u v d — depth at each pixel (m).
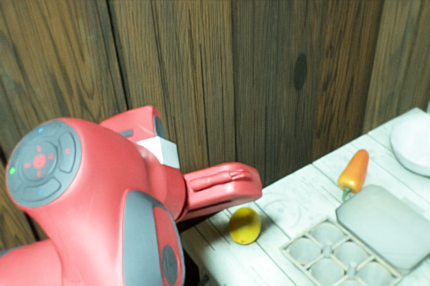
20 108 0.718
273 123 1.045
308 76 1.025
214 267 0.853
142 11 0.741
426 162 0.997
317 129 1.141
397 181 0.972
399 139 1.016
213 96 0.912
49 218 0.381
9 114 0.713
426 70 1.068
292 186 0.977
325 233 0.874
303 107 1.071
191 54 0.833
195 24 0.805
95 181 0.386
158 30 0.774
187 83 0.862
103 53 0.744
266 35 0.901
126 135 0.534
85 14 0.696
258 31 0.886
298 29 0.937
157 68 0.811
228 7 0.823
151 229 0.404
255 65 0.927
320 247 0.827
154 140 0.505
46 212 0.379
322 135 1.165
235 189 0.549
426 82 1.094
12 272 0.417
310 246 0.845
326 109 1.119
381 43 1.058
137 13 0.738
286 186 0.978
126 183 0.421
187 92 0.873
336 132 1.190
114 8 0.715
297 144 1.130
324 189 0.967
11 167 0.398
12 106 0.709
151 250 0.397
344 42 1.030
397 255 0.843
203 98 0.901
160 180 0.485
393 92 1.086
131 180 0.429
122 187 0.414
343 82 1.100
